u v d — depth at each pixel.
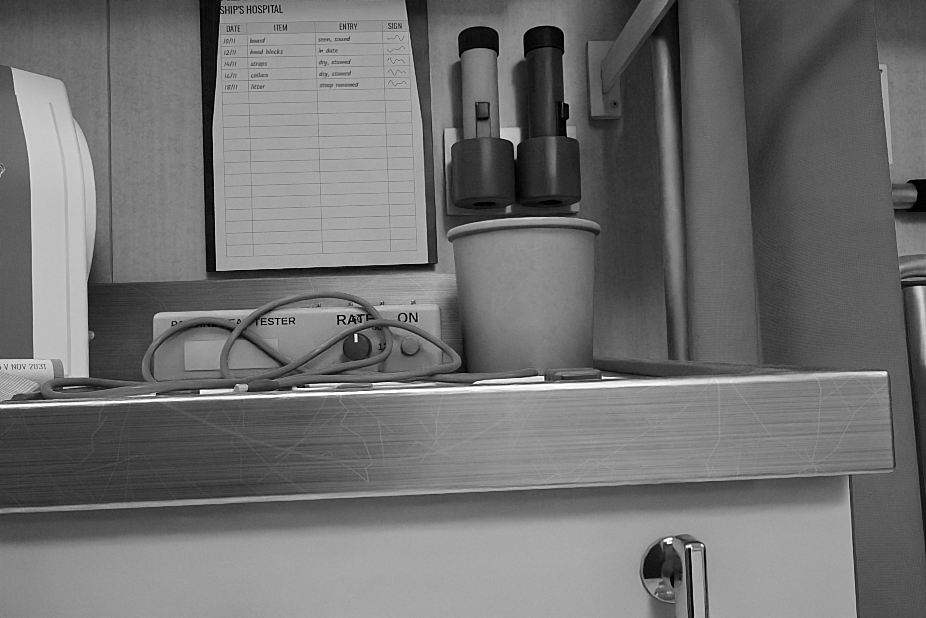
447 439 0.265
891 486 0.533
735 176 0.545
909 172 0.812
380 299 0.749
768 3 0.591
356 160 0.762
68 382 0.441
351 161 0.762
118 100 0.768
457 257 0.601
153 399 0.261
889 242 0.541
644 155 0.797
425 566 0.290
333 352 0.577
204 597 0.285
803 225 0.567
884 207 0.541
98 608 0.283
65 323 0.563
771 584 0.298
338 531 0.289
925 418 0.697
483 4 0.795
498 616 0.291
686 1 0.547
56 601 0.282
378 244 0.759
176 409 0.261
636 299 0.788
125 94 0.769
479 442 0.266
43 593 0.282
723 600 0.296
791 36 0.574
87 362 0.576
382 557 0.289
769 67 0.591
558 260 0.566
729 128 0.543
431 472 0.264
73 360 0.567
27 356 0.542
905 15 0.821
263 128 0.759
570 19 0.799
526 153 0.727
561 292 0.567
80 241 0.579
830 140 0.554
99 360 0.731
